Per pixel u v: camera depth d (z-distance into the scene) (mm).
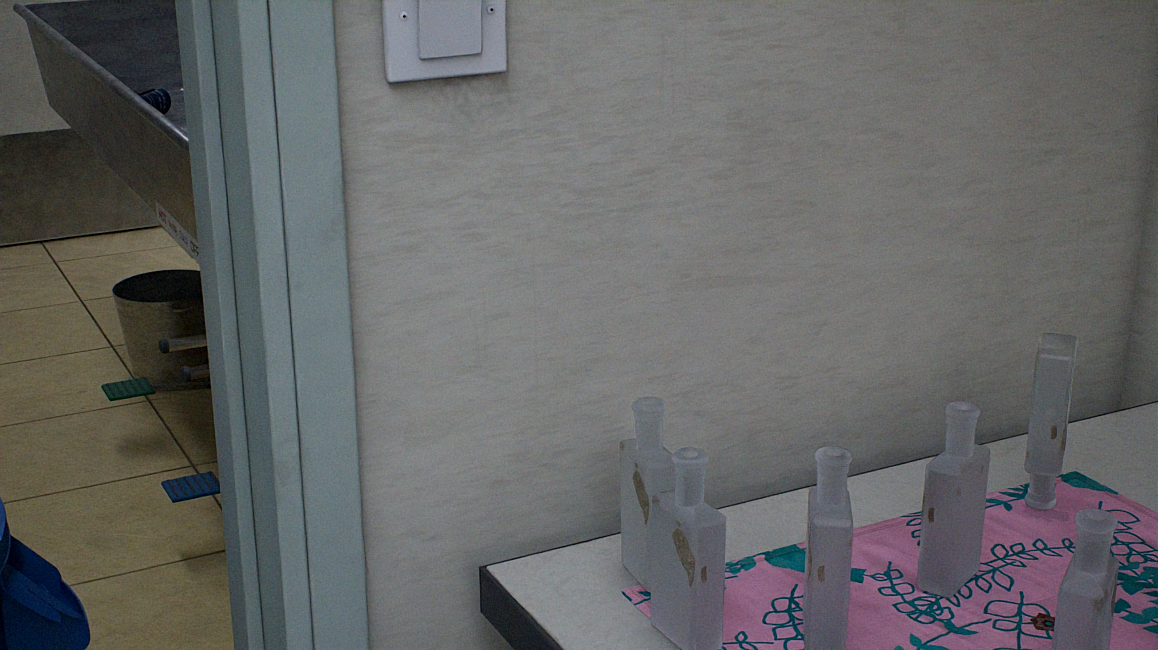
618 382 1183
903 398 1325
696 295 1192
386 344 1082
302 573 1093
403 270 1070
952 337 1330
